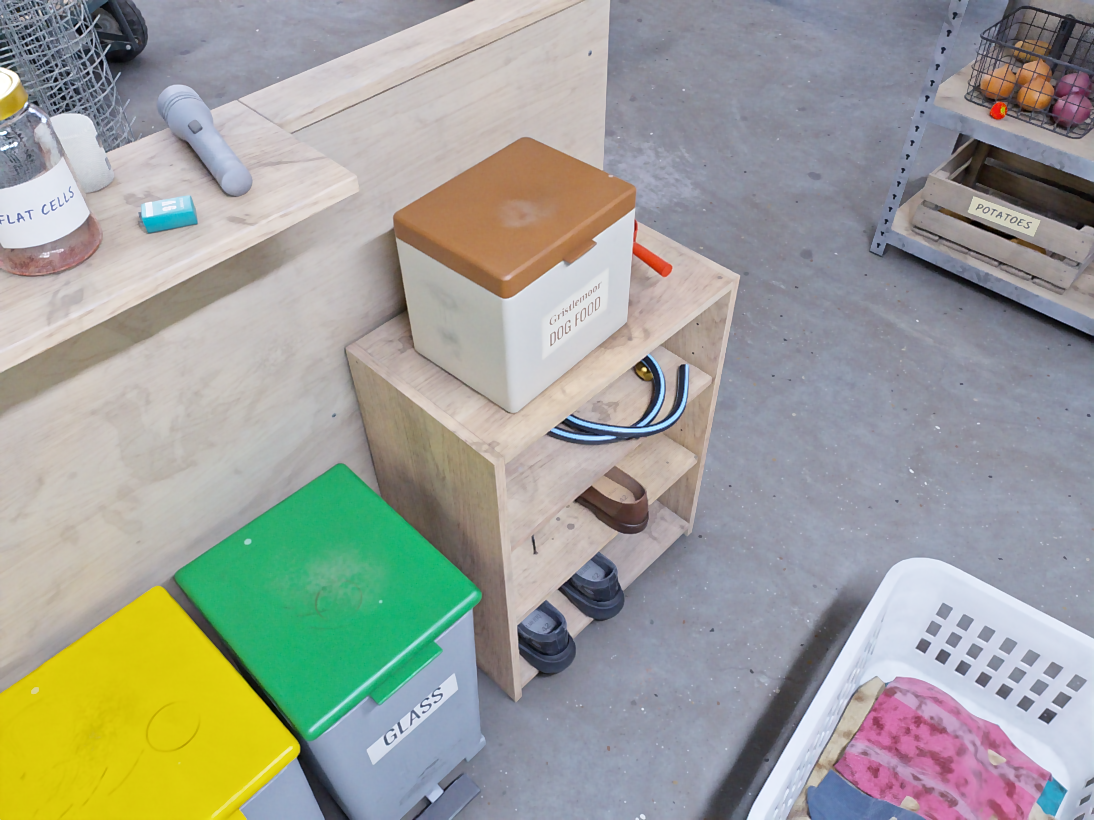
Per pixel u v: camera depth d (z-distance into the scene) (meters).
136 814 0.950
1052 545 1.754
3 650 1.058
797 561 1.734
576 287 1.073
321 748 1.073
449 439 1.117
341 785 1.178
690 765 1.467
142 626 1.102
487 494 1.125
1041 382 2.059
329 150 1.024
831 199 2.574
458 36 1.084
